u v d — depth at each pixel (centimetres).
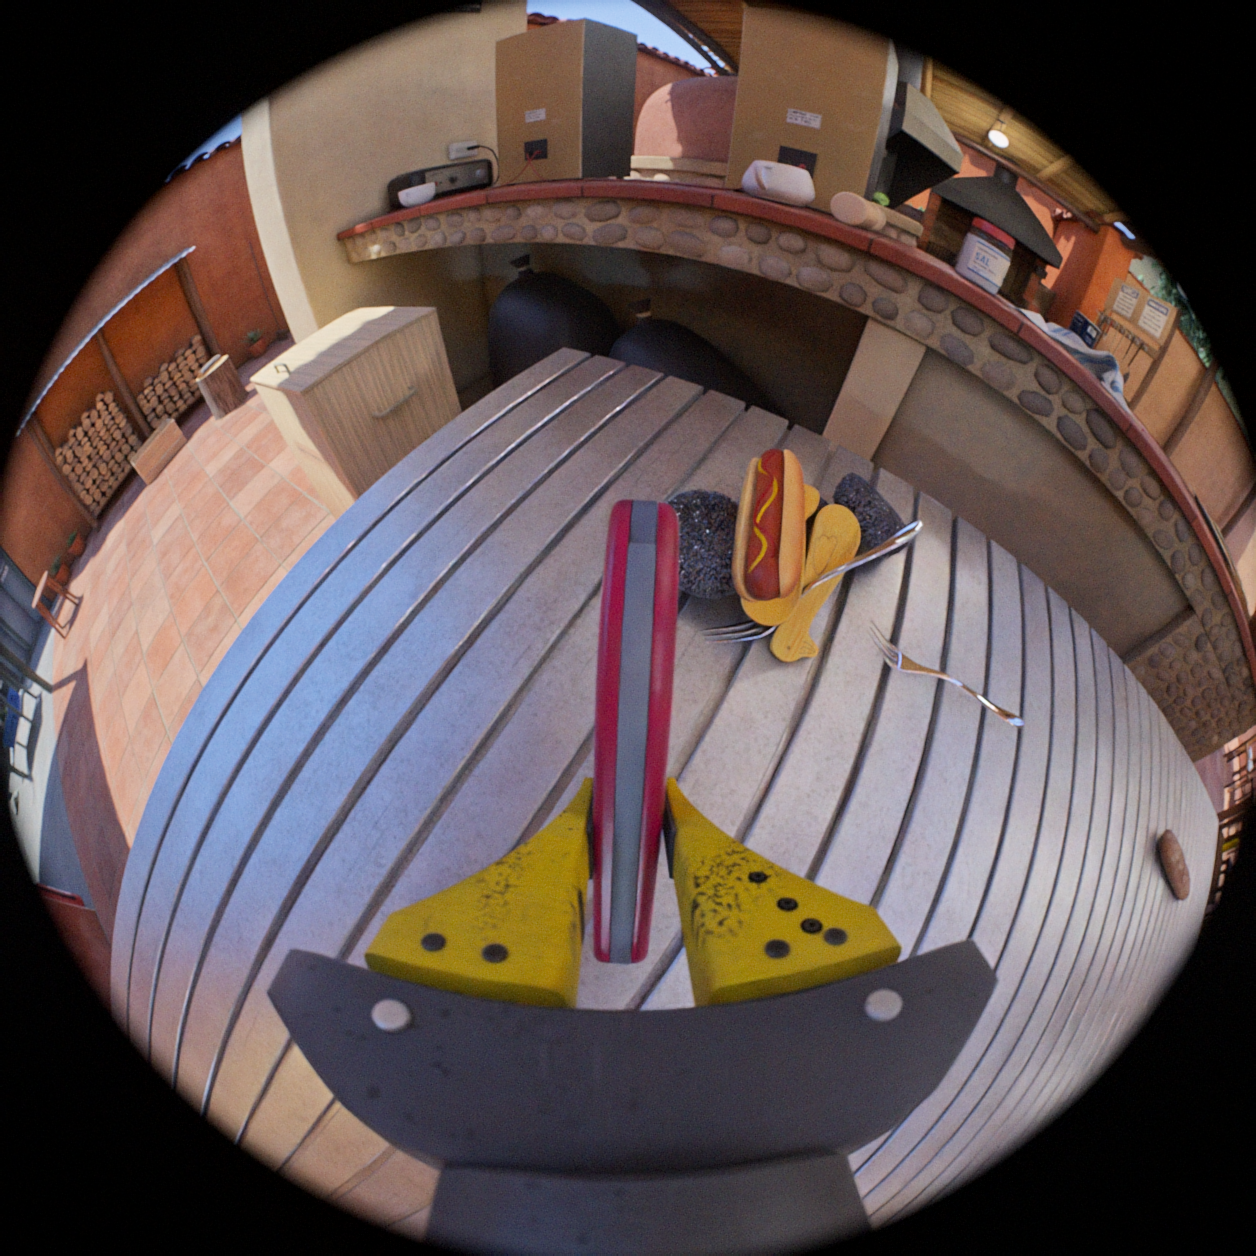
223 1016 10.7
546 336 91.4
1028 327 26.5
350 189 52.0
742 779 24.7
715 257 47.4
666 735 10.0
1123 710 26.3
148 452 143.3
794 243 39.1
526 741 25.3
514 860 8.4
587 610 31.2
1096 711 26.9
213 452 162.1
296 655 27.1
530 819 23.3
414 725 25.3
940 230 197.4
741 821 23.5
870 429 59.0
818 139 33.4
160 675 93.9
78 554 122.3
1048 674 28.6
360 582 30.5
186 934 13.7
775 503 26.0
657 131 131.0
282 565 119.1
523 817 23.1
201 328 164.4
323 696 25.7
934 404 49.4
